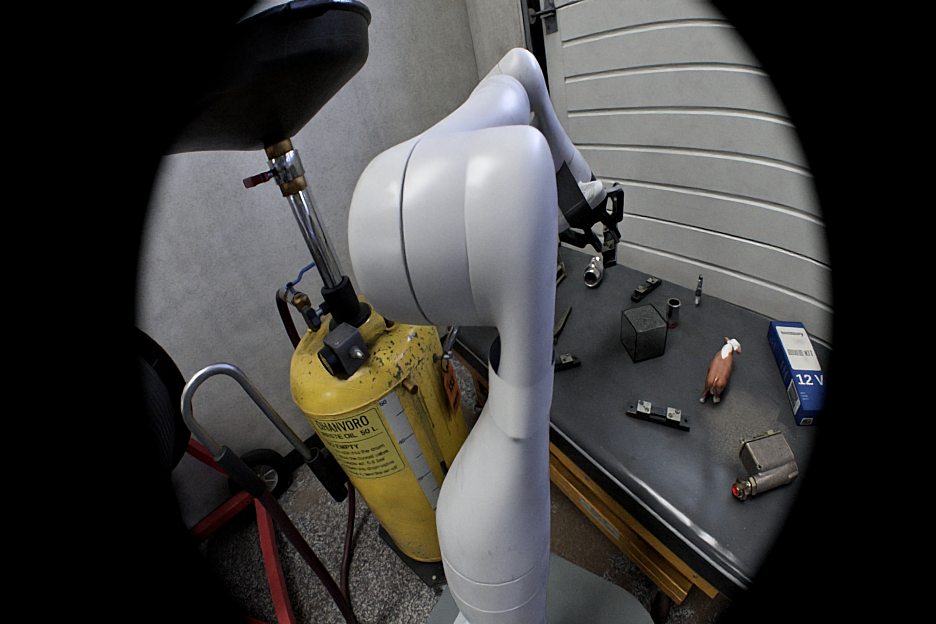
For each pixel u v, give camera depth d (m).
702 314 0.769
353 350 0.520
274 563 0.887
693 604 0.712
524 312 0.141
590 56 0.930
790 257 0.724
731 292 0.904
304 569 1.008
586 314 0.874
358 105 1.123
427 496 0.704
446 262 0.137
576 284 0.995
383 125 1.206
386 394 0.552
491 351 0.200
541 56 1.061
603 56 0.899
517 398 0.158
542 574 0.222
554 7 0.927
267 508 0.536
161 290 0.863
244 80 0.292
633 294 0.873
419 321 0.169
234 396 1.112
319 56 0.341
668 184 0.927
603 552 0.882
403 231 0.138
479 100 0.260
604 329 0.813
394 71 1.167
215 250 0.954
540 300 0.145
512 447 0.171
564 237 0.570
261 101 0.338
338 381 0.533
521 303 0.140
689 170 0.858
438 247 0.136
